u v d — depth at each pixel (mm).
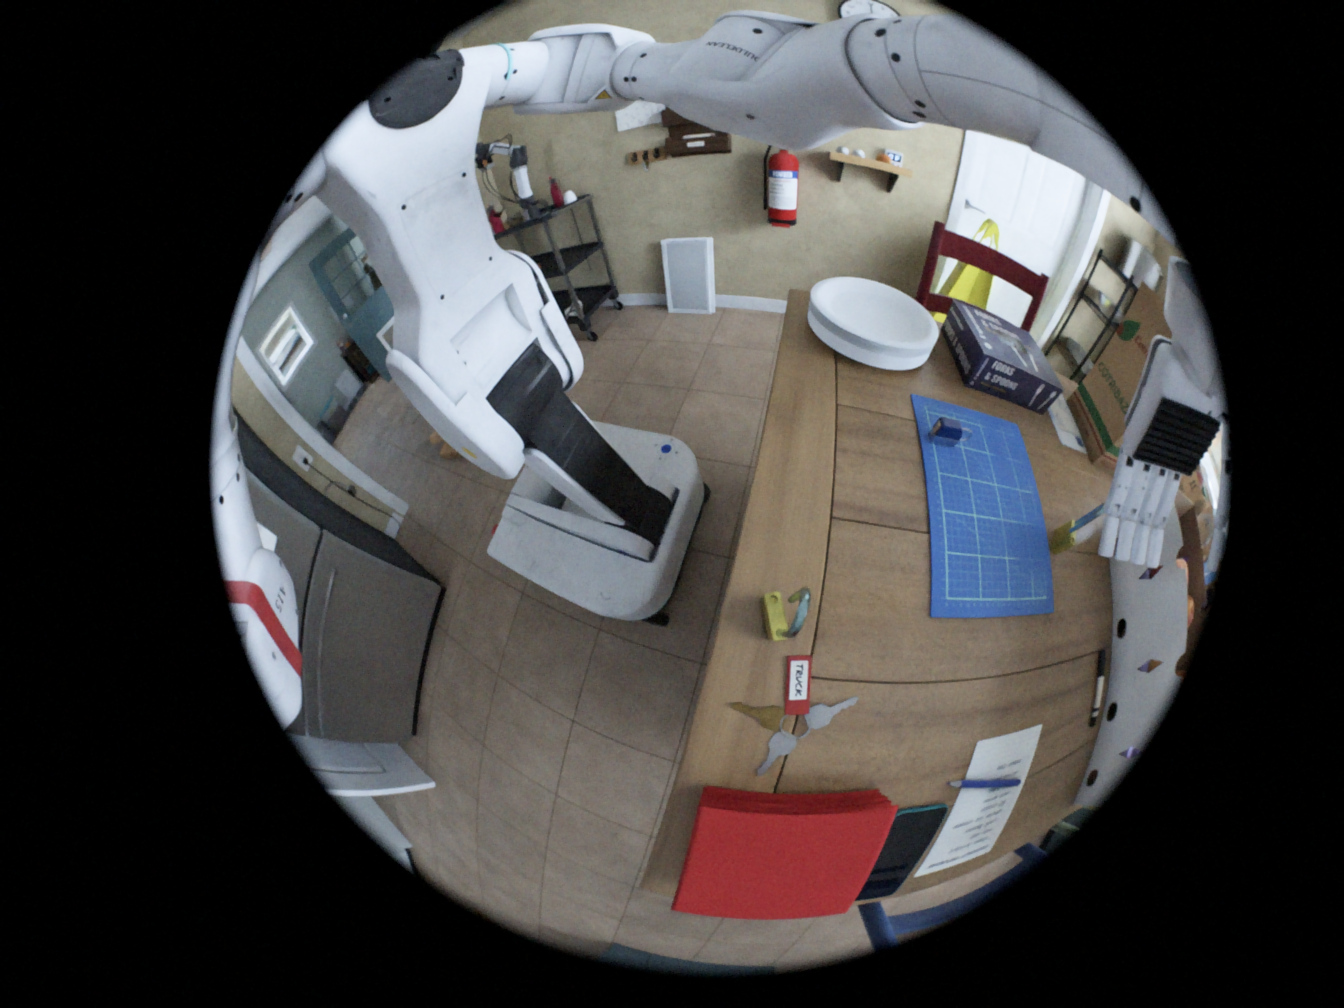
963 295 1029
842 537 285
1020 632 198
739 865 93
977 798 99
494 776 537
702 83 97
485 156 690
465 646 839
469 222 166
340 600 383
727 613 256
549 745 665
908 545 273
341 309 1117
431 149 70
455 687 732
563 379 422
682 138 927
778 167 916
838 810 123
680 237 1475
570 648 872
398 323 179
